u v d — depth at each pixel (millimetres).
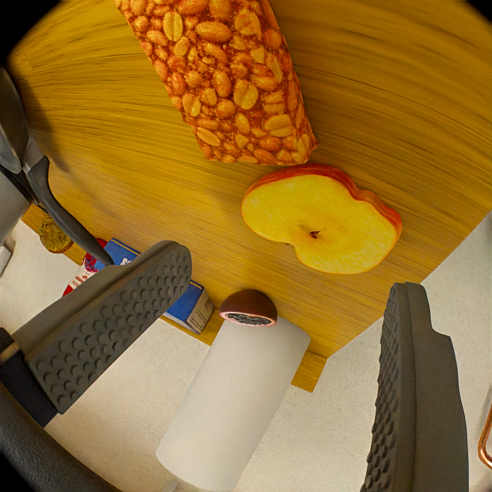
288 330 337
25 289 537
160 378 457
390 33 52
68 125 164
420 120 70
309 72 75
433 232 108
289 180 117
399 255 134
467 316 470
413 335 61
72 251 553
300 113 82
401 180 95
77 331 61
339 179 104
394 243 119
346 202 112
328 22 57
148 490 363
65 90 126
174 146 139
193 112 90
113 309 74
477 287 492
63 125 167
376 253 132
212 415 291
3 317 506
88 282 77
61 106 144
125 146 159
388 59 59
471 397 402
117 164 186
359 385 438
